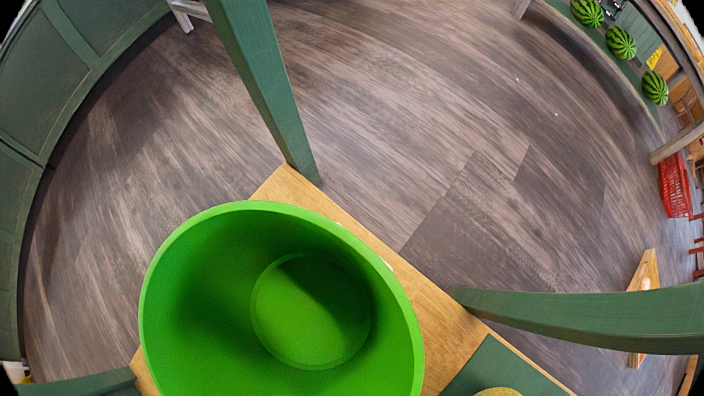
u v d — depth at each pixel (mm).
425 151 574
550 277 482
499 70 676
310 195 416
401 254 506
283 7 779
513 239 512
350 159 567
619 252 488
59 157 588
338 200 539
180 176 558
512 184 553
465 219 527
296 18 745
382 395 169
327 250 311
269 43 184
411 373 135
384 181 552
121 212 528
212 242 198
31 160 365
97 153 596
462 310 361
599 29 1106
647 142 657
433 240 514
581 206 536
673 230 491
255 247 272
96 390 156
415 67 658
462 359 335
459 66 668
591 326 108
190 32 752
